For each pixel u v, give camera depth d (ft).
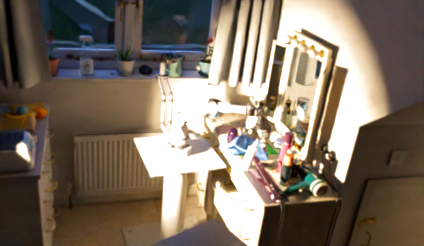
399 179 7.217
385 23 5.867
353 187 7.047
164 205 8.355
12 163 5.946
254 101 10.194
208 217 9.697
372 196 7.285
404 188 7.427
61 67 9.003
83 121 9.188
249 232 7.082
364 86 6.340
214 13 9.527
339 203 6.931
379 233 7.776
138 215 9.879
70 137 9.265
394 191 7.388
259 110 6.998
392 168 7.112
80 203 10.010
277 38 9.051
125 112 9.374
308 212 6.819
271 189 6.628
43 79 8.198
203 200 9.721
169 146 7.831
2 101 8.515
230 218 8.100
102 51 9.192
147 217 9.847
